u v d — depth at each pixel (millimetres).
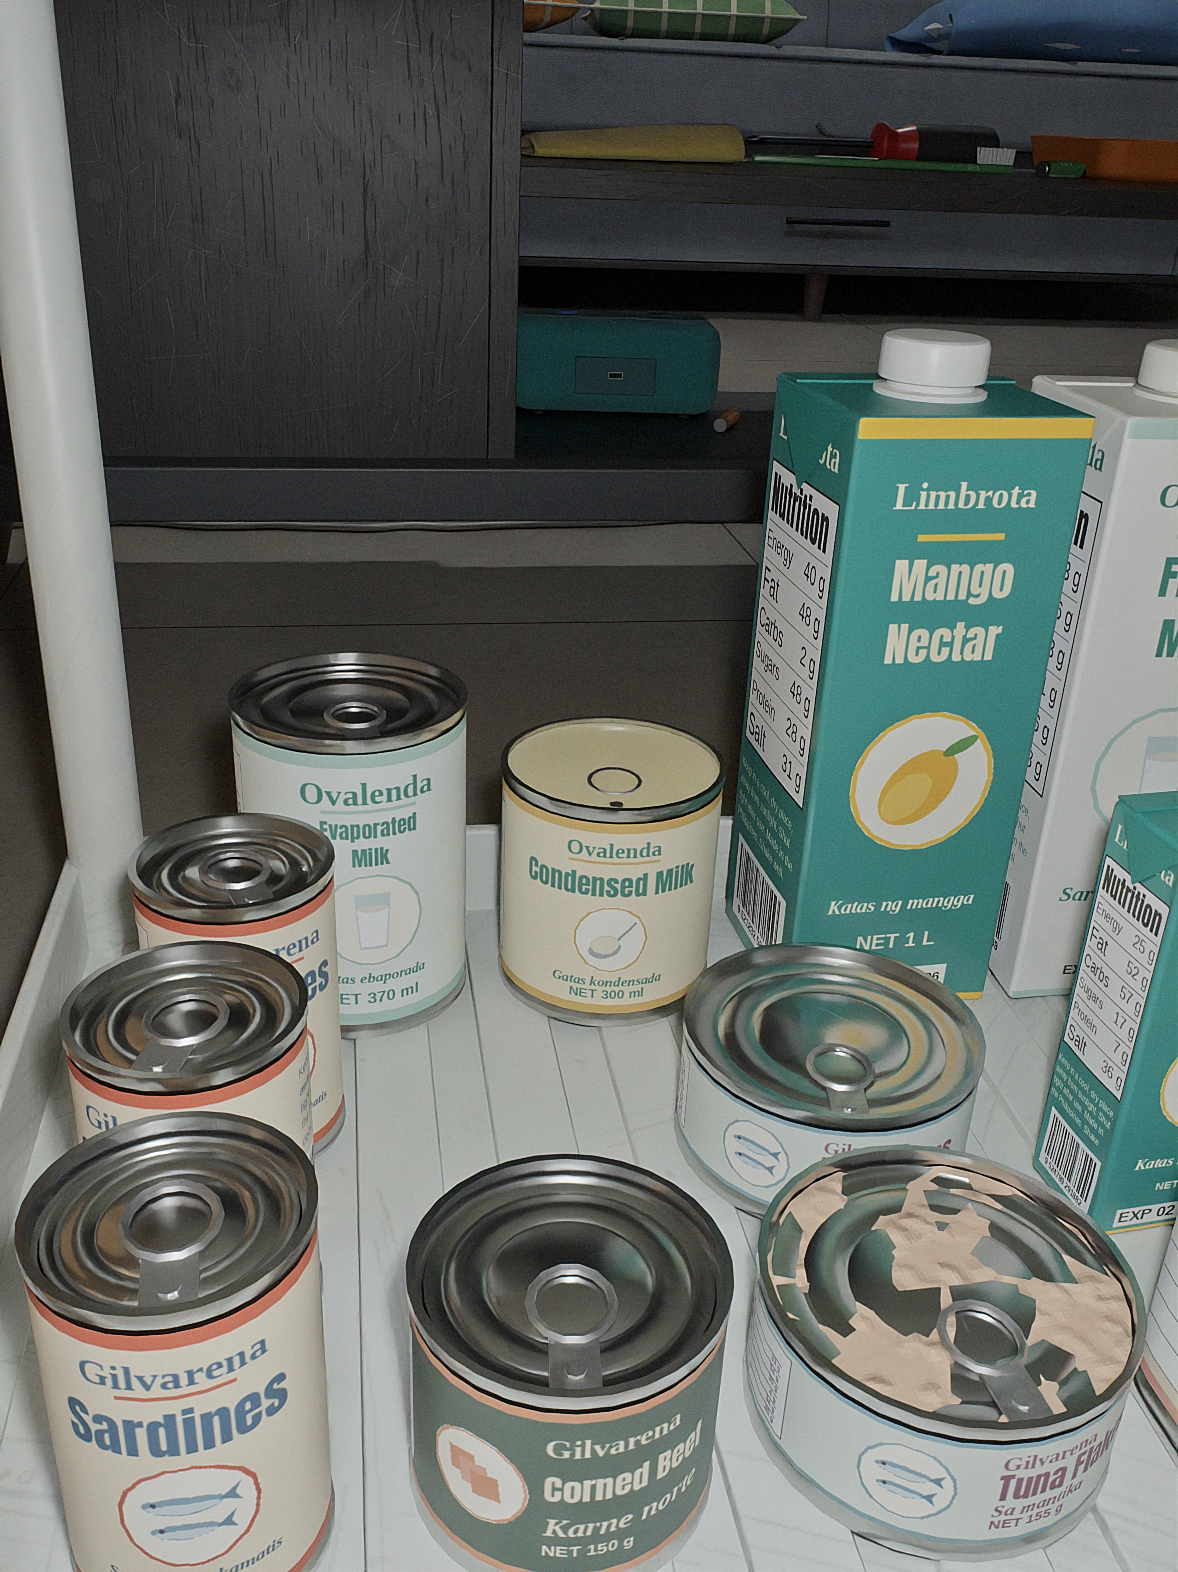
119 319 782
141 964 337
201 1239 257
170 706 881
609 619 1064
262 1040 315
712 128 938
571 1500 276
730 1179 392
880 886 460
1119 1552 304
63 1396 254
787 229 2525
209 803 765
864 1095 381
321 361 808
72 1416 254
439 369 821
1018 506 410
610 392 1051
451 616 1055
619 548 1235
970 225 2572
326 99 751
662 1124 424
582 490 775
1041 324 2727
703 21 2484
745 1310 360
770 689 468
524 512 775
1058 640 449
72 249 407
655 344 1039
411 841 433
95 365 790
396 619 1044
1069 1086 392
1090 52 2548
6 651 953
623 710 906
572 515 780
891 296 3041
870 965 441
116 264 770
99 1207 266
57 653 451
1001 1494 292
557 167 800
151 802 763
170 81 736
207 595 1075
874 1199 346
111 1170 276
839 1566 298
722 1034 406
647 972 462
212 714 873
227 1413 254
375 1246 374
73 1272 251
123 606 1044
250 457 759
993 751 446
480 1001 478
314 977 381
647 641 1024
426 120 763
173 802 764
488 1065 446
